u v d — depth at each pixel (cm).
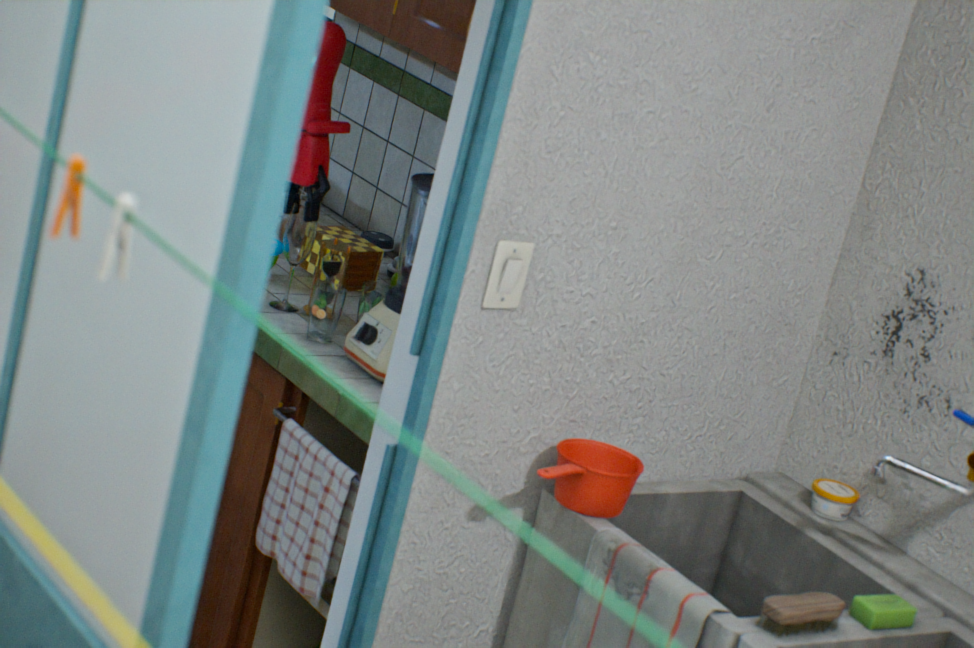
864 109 370.8
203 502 206.0
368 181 479.8
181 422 209.8
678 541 376.6
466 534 357.3
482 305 339.9
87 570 226.1
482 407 348.7
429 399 341.9
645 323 361.5
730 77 351.1
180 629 210.3
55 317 234.2
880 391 372.3
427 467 347.1
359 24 484.0
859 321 376.8
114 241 170.0
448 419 345.7
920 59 366.7
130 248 219.8
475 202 332.0
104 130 225.4
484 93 329.0
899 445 368.4
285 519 386.3
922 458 364.0
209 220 206.2
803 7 354.1
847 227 379.7
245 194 197.7
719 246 364.2
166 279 213.1
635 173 347.7
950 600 348.6
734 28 347.6
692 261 362.1
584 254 348.3
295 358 387.7
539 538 358.6
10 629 238.5
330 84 399.5
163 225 214.0
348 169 486.8
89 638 222.5
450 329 338.8
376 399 374.8
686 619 326.7
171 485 208.2
